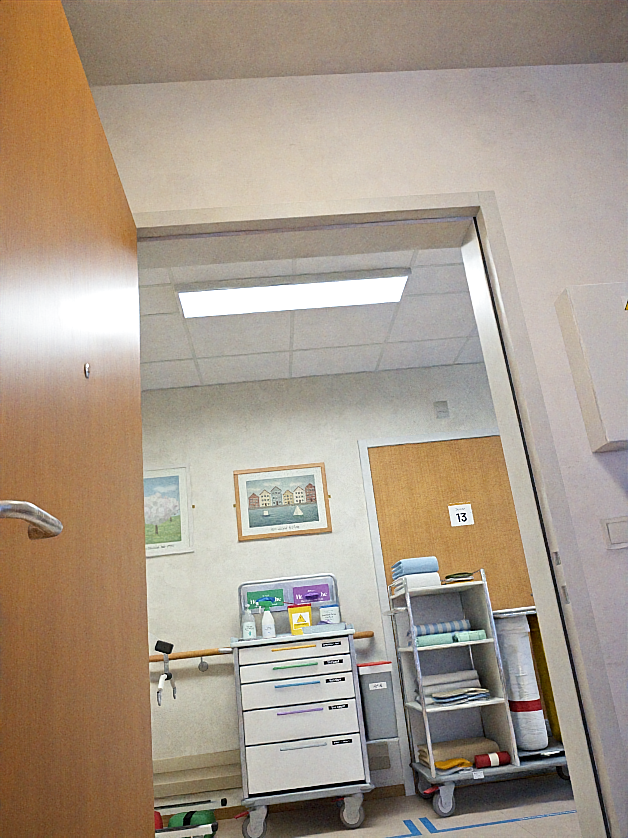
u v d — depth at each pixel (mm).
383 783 3859
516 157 2139
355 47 2125
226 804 3653
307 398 4618
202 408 4558
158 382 4473
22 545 842
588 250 2035
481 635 3558
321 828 3335
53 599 941
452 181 2096
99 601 1188
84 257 1302
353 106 2175
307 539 4301
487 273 2045
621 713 1606
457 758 3463
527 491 1860
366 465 4447
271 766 3293
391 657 4059
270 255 2173
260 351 4192
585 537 1744
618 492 1788
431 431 4581
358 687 3428
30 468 897
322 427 4554
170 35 2009
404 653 3959
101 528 1250
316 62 2164
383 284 3492
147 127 2110
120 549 1392
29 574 857
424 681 3647
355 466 4475
